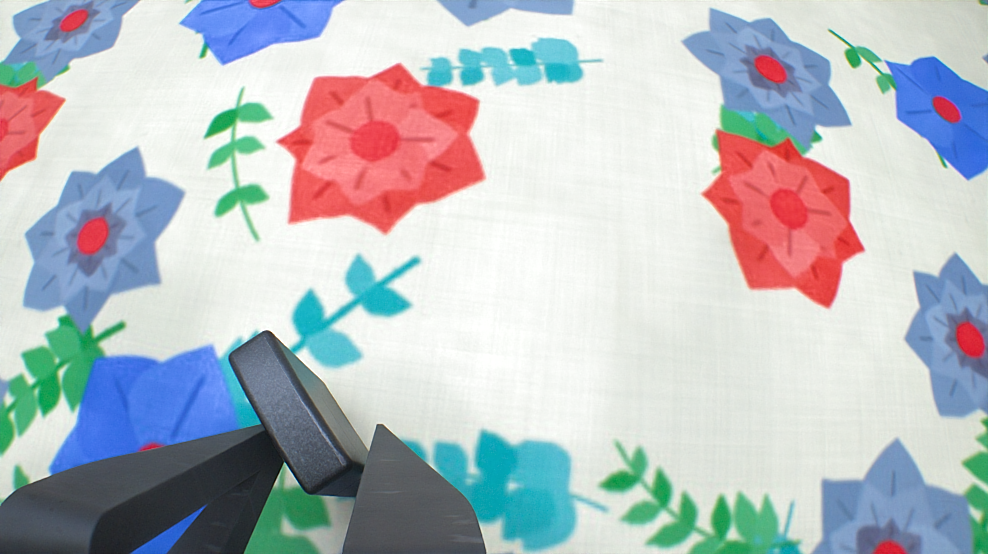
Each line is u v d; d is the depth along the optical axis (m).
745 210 0.201
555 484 0.161
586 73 0.224
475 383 0.172
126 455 0.092
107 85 0.219
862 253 0.197
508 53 0.227
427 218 0.194
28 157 0.202
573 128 0.212
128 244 0.186
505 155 0.206
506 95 0.217
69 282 0.179
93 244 0.186
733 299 0.187
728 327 0.182
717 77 0.229
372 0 0.239
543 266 0.189
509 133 0.210
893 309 0.187
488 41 0.230
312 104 0.213
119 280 0.181
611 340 0.179
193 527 0.105
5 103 0.215
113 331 0.173
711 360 0.178
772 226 0.199
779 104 0.225
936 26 0.267
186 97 0.215
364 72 0.220
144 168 0.200
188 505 0.090
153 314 0.176
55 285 0.178
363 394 0.170
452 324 0.180
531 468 0.163
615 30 0.237
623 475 0.162
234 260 0.185
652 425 0.169
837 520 0.155
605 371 0.175
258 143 0.205
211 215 0.192
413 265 0.187
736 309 0.185
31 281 0.178
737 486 0.161
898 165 0.217
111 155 0.202
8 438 0.154
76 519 0.064
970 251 0.201
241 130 0.208
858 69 0.242
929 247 0.200
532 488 0.160
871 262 0.195
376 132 0.208
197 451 0.103
